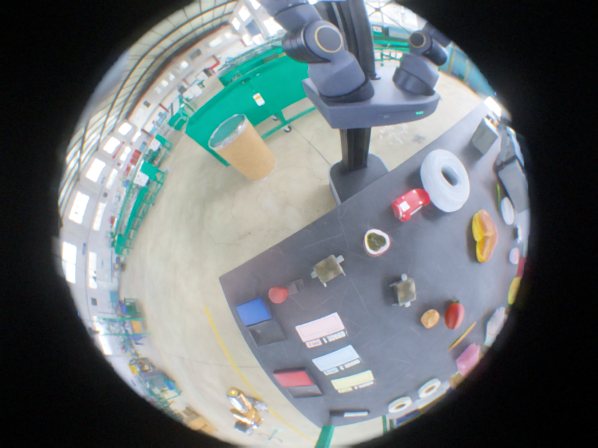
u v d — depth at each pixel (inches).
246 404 21.72
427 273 8.91
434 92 7.02
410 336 7.41
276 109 51.12
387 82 10.14
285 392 8.57
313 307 11.75
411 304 8.66
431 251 9.31
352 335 9.68
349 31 6.41
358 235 12.38
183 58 323.20
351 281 11.42
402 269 10.06
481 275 5.19
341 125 13.14
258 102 44.92
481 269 5.42
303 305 12.09
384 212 12.06
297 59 7.88
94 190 174.85
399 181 12.20
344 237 12.76
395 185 12.27
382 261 10.97
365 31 4.71
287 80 40.50
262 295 13.45
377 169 36.53
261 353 11.45
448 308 6.10
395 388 4.74
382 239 10.57
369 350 8.48
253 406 24.03
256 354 11.54
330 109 11.40
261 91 41.15
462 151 9.18
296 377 8.93
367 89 9.12
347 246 12.44
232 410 16.88
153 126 589.54
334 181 39.94
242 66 80.49
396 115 10.27
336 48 5.62
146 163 83.57
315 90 12.85
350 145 29.56
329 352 9.67
